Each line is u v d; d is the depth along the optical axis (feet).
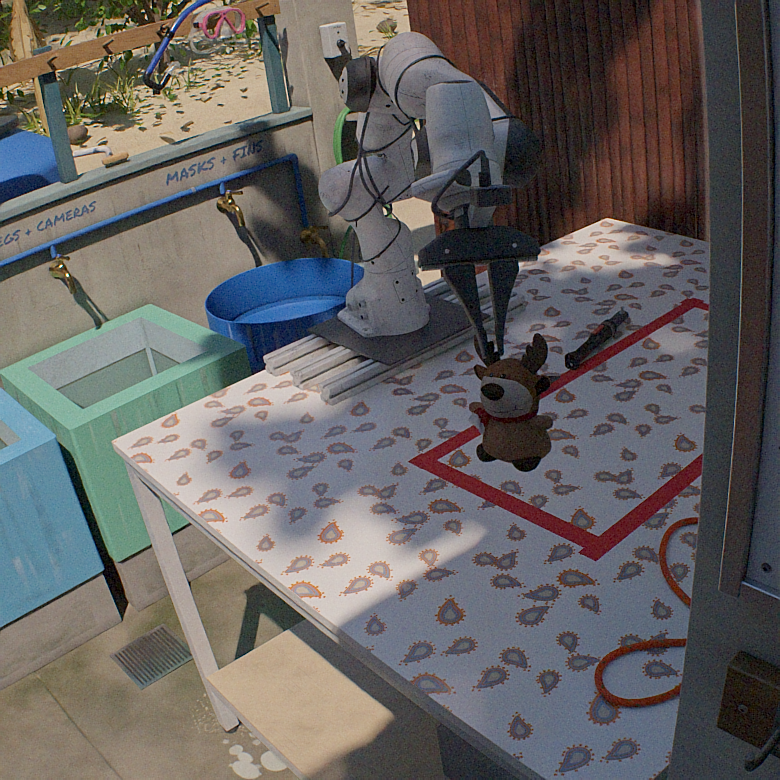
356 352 6.520
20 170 9.478
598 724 3.458
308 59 10.769
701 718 2.082
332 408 6.051
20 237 8.981
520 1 8.474
